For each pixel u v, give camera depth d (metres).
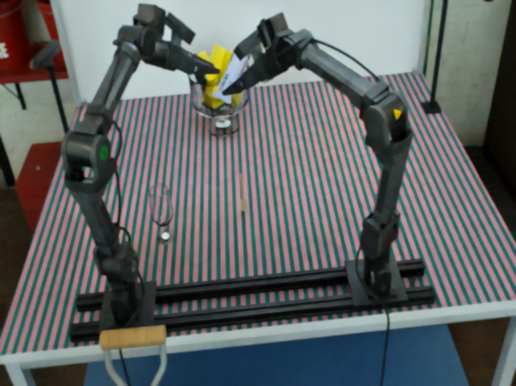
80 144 1.122
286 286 1.462
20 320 1.445
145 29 1.266
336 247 1.572
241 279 1.462
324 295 1.451
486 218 1.623
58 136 3.103
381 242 1.318
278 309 1.385
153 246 1.613
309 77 2.227
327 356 2.050
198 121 2.072
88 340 1.383
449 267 1.496
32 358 1.384
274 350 2.080
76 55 2.104
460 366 1.991
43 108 3.007
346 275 1.455
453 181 1.749
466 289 1.440
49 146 3.039
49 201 1.784
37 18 2.748
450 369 1.984
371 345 2.074
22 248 2.898
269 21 1.327
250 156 1.900
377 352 2.051
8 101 2.973
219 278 1.512
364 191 1.738
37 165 2.920
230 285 1.449
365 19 2.117
